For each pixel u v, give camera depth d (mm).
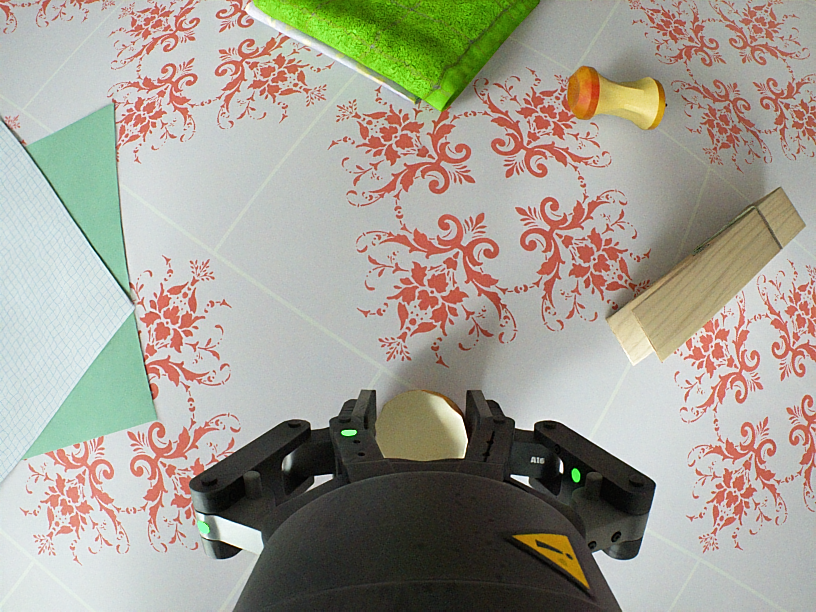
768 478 208
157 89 246
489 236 230
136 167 235
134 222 229
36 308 218
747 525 203
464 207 233
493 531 59
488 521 61
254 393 214
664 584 198
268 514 104
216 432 211
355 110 242
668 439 213
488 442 134
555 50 254
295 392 215
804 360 221
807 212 240
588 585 52
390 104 243
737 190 240
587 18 261
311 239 228
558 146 241
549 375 218
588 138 242
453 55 230
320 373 217
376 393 216
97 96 245
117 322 218
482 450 127
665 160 242
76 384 212
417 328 221
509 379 218
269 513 105
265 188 233
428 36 230
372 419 190
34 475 202
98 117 242
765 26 268
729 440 213
